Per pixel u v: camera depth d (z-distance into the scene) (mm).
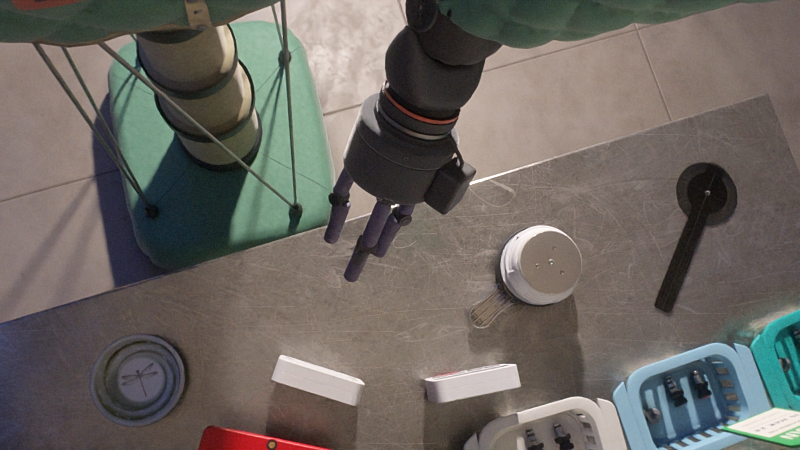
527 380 833
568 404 790
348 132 1729
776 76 1930
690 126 918
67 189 1612
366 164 540
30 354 759
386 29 1787
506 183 869
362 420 798
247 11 667
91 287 1586
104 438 757
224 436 692
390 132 527
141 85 1493
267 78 1535
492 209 861
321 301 813
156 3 587
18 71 1639
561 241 794
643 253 880
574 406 790
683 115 1869
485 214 859
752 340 882
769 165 925
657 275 878
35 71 1644
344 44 1765
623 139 901
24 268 1572
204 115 1179
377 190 547
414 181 541
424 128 518
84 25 608
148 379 765
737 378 825
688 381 857
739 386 825
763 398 825
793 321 846
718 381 857
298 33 1752
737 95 1902
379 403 804
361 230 833
